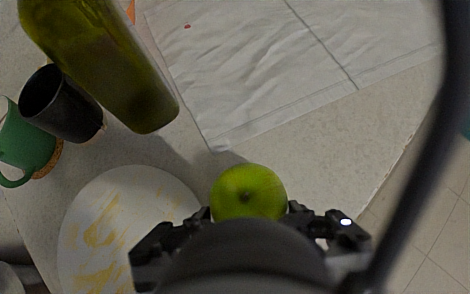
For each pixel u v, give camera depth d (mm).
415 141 997
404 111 278
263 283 52
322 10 349
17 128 260
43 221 298
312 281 63
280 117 296
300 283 63
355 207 251
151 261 137
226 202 209
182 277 65
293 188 268
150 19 397
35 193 316
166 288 65
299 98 301
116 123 333
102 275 256
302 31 339
